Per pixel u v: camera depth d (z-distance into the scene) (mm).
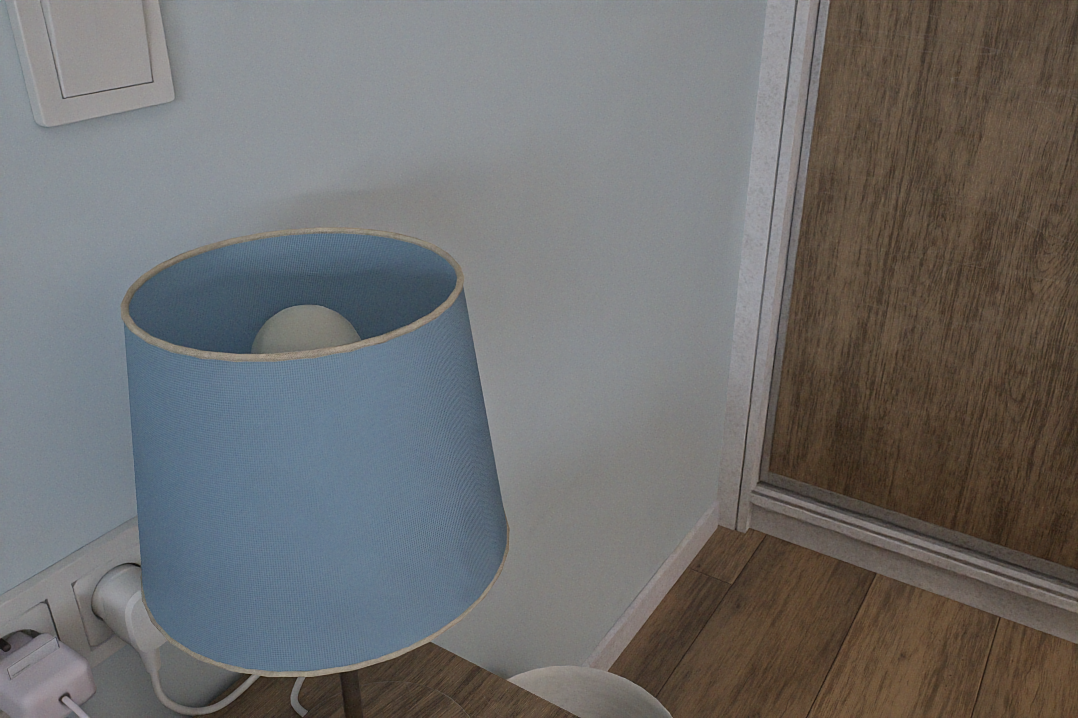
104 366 555
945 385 1427
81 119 496
